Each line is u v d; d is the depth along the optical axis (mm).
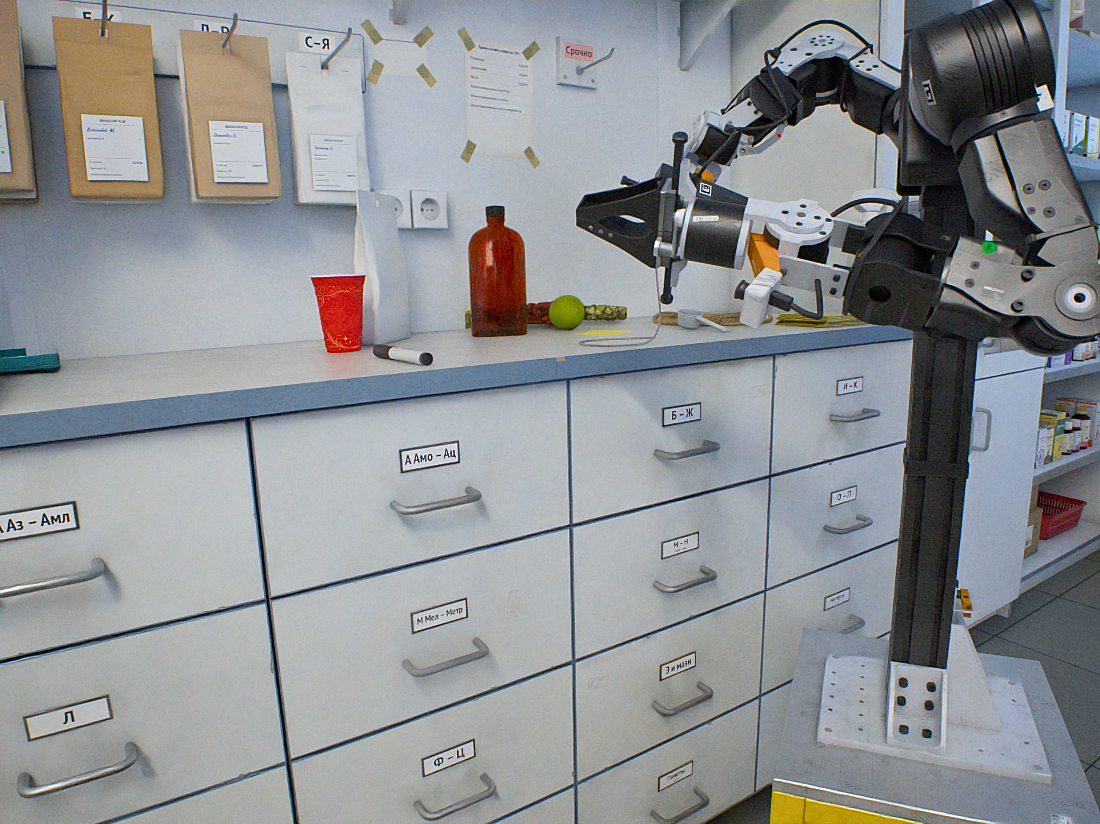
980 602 1910
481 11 1341
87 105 943
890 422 1369
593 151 1520
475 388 866
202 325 1167
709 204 639
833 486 1300
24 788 652
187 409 699
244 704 785
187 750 759
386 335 1159
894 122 915
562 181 1490
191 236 1139
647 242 676
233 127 1038
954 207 736
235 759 788
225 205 1159
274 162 1077
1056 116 1768
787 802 768
